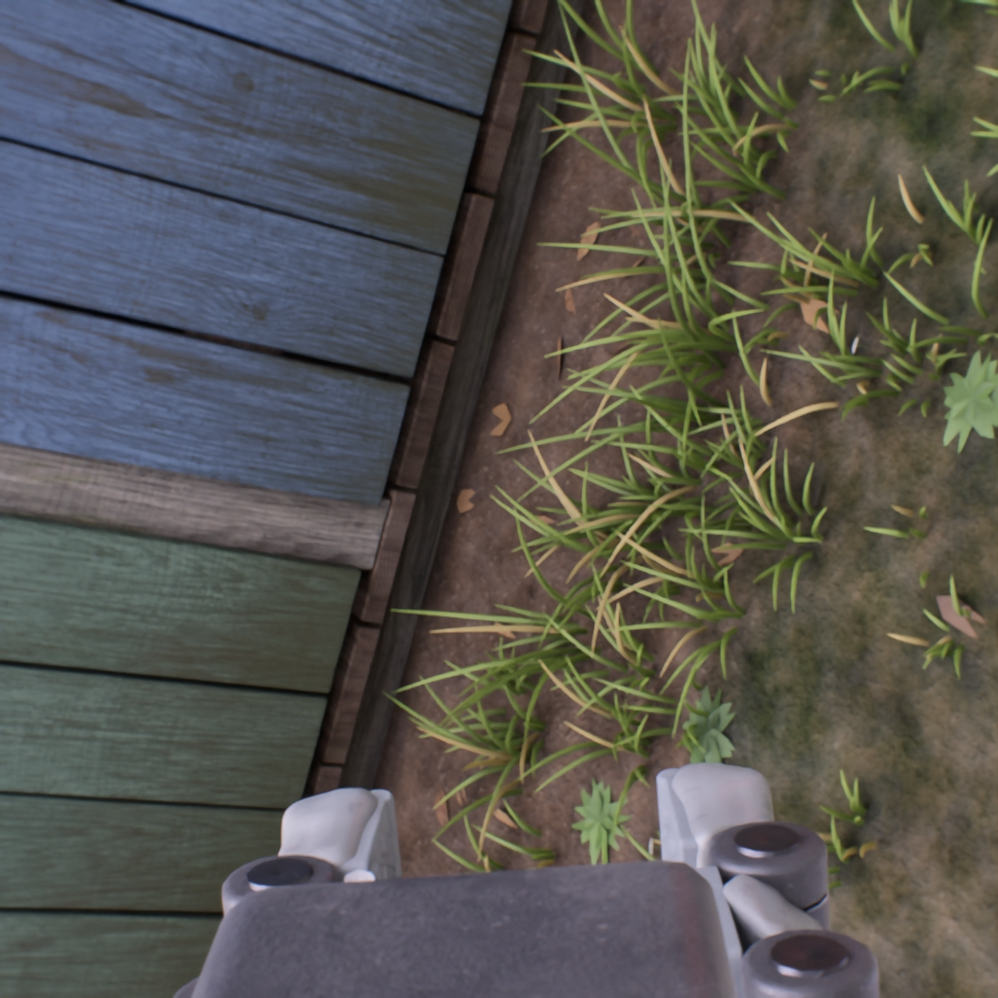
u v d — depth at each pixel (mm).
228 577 1682
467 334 1830
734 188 1503
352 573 1751
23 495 1583
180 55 1526
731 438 1456
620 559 1600
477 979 96
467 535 1832
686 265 1498
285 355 1757
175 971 1768
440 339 1816
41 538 1578
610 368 1550
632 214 1523
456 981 96
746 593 1448
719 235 1525
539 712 1673
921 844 1248
